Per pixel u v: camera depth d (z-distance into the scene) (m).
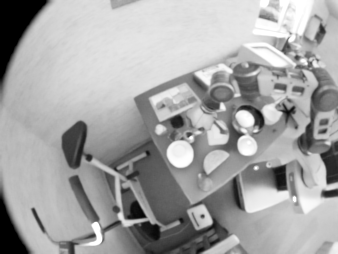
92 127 0.711
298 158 0.440
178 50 0.671
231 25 0.646
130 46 0.471
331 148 0.401
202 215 0.826
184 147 0.499
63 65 0.262
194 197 0.505
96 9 0.165
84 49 0.301
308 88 0.188
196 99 0.711
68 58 0.261
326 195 0.356
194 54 0.766
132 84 0.690
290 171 0.494
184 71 0.862
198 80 0.763
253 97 0.279
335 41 0.856
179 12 0.427
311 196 0.395
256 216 1.045
